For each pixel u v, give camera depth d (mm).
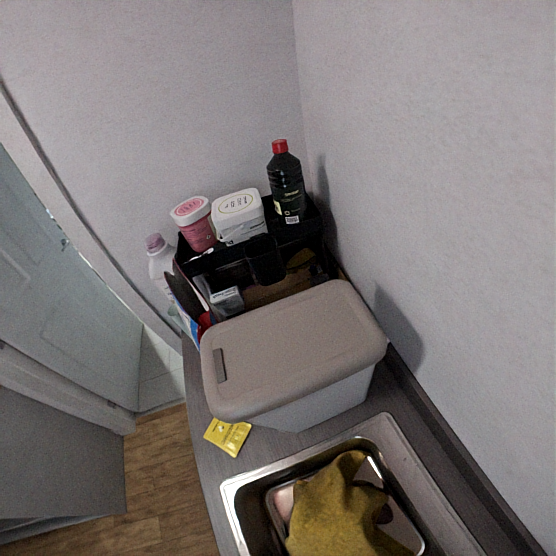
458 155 231
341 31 314
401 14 204
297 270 855
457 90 197
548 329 199
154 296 721
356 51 305
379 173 386
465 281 291
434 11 171
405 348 551
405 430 546
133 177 490
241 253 580
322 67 424
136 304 678
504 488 337
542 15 104
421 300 408
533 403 236
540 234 181
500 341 265
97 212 472
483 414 340
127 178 481
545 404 219
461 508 399
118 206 503
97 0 219
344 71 358
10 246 577
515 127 165
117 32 280
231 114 546
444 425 471
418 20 191
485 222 233
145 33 316
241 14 397
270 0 404
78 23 223
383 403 599
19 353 527
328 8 315
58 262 888
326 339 366
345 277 749
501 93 162
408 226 366
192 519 788
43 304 718
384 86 287
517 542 303
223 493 398
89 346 972
